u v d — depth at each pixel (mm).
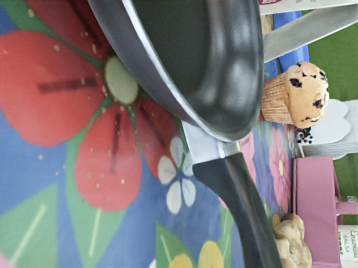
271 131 423
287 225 347
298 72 353
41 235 105
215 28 254
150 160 165
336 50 1054
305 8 322
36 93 110
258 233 164
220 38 255
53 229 109
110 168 138
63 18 125
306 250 366
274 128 442
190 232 194
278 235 344
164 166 176
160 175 172
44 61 114
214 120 195
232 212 169
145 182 159
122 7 103
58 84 119
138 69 123
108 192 135
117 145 143
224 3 258
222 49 253
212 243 219
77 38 130
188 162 202
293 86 349
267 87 380
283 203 432
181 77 198
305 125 369
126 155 148
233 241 253
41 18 116
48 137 112
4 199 96
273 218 374
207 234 214
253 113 215
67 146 119
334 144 583
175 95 117
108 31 119
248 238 164
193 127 175
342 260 452
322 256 407
